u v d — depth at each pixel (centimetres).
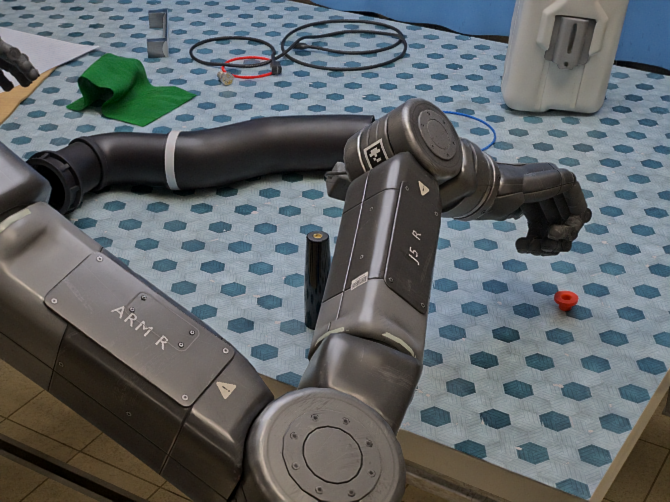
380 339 70.3
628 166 128.1
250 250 111.6
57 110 142.2
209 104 143.8
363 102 144.4
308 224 116.3
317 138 122.6
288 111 141.9
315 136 122.6
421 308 74.6
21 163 68.3
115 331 63.8
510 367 94.6
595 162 129.0
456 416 89.0
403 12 171.2
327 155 123.0
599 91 138.0
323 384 67.0
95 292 64.9
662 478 191.4
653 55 155.2
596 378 93.3
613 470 85.6
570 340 98.1
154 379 62.8
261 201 120.7
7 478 191.5
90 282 65.2
